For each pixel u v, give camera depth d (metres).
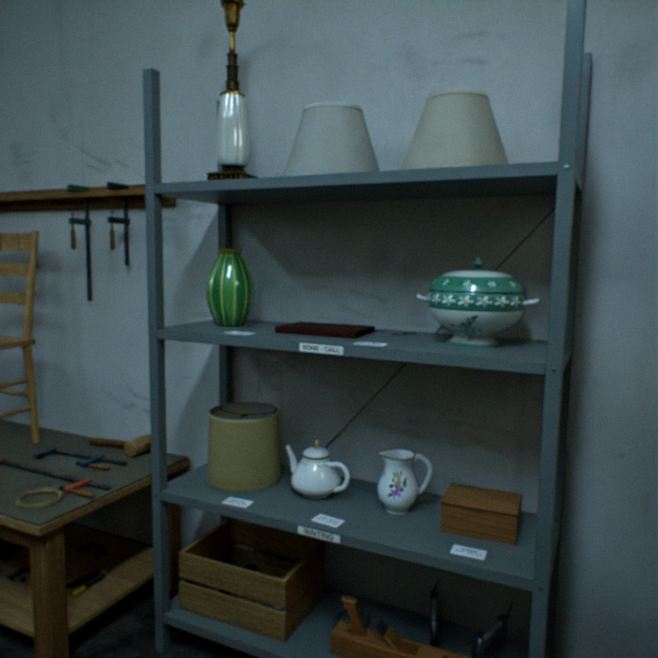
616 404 1.614
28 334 2.368
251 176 1.840
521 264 1.686
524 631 1.790
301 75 1.929
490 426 1.772
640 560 1.627
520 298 1.473
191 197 1.839
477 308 1.442
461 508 1.576
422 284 1.820
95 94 2.328
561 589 1.729
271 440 1.901
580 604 1.710
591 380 1.635
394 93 1.798
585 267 1.613
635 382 1.588
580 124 1.547
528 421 1.722
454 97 1.447
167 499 1.843
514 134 1.659
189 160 2.161
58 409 2.610
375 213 1.864
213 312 1.871
